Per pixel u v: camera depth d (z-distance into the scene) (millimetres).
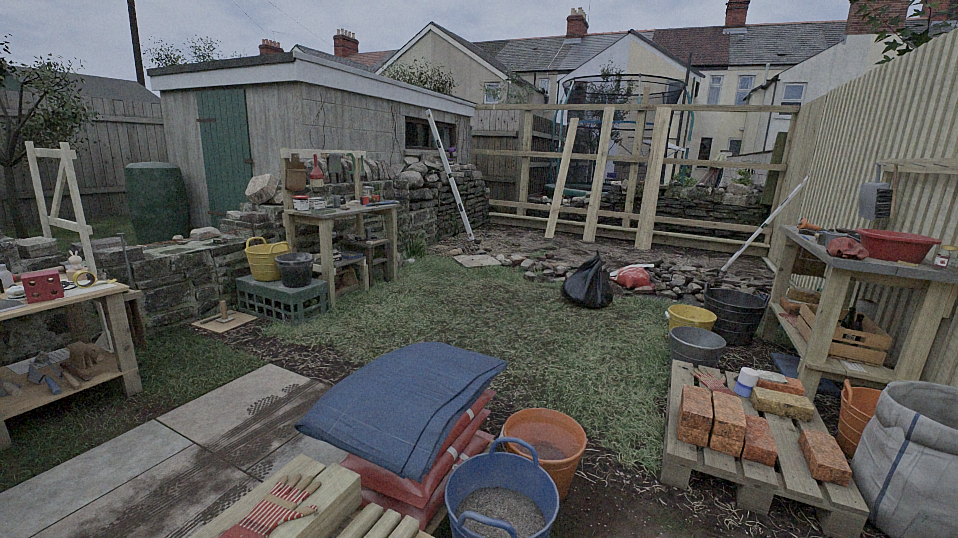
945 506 1129
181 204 4445
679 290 3442
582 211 6127
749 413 1688
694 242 5552
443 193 5346
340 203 3319
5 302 1447
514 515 1173
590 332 2751
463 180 5871
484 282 3699
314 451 1557
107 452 1475
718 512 1357
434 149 5805
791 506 1383
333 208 3091
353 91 4131
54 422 1613
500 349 2463
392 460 1097
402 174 4559
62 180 2040
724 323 2617
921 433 1147
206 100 4162
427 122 5545
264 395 1890
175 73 4236
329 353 2314
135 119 5845
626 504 1379
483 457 1261
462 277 3836
